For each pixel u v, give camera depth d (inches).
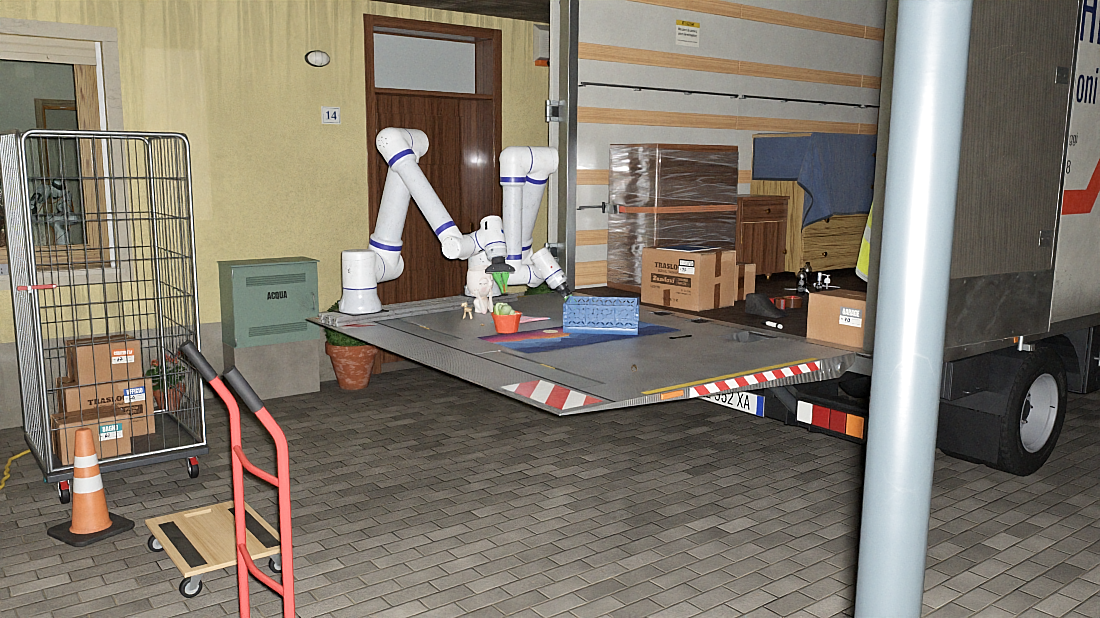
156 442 178.24
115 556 141.44
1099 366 195.38
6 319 204.28
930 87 28.99
